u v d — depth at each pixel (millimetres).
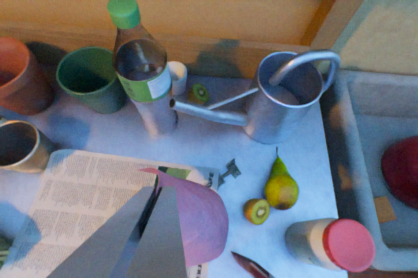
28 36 402
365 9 416
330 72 363
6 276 318
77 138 413
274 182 361
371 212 417
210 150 426
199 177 399
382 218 541
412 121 695
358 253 254
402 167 555
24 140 382
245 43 417
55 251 342
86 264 76
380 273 1151
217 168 403
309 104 328
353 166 455
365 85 555
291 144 445
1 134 347
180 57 442
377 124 679
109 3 213
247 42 418
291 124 373
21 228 345
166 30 472
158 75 275
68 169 390
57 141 408
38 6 428
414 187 537
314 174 426
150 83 277
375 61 537
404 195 565
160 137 428
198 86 441
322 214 398
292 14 430
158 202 113
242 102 473
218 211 288
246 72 477
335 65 340
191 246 249
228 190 400
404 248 405
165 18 446
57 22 460
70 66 384
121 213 104
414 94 583
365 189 433
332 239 257
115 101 408
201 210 214
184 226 190
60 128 418
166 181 159
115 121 432
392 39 477
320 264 283
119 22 215
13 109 390
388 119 690
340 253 253
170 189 127
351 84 553
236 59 443
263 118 371
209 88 480
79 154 397
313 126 466
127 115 439
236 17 439
